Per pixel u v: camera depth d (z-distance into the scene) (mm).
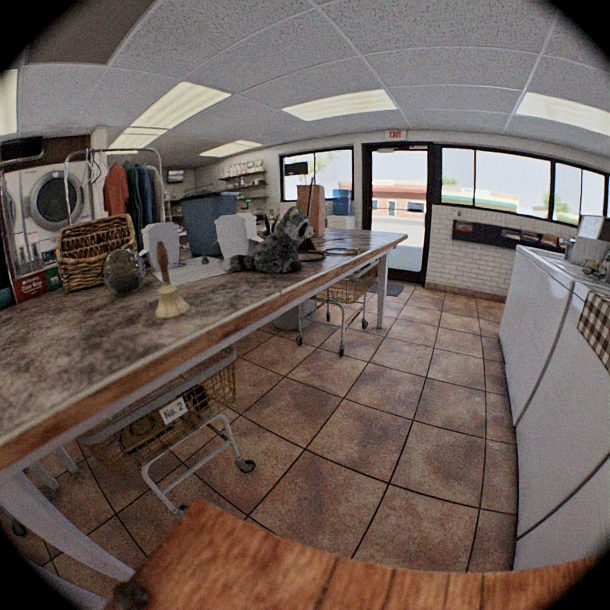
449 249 3112
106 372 302
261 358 1926
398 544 655
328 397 1513
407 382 1606
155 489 597
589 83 577
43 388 239
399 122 2573
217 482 936
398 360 1856
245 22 807
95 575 358
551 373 818
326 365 1835
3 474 155
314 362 1873
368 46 1081
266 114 2398
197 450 1098
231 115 2298
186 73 1246
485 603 129
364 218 3623
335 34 973
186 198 1044
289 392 1562
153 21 598
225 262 825
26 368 271
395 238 1654
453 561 534
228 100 1896
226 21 768
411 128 2734
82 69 714
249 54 1156
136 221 1275
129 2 396
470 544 579
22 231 1387
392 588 194
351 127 2938
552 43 469
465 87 1379
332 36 996
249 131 2968
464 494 804
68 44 445
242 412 1384
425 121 2397
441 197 2961
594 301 553
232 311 520
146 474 572
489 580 162
